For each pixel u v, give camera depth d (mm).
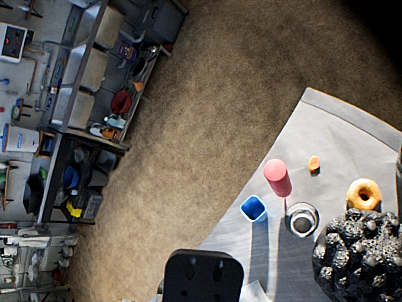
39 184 2278
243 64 642
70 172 2364
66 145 1760
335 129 162
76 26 1025
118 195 2256
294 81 428
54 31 1039
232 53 658
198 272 95
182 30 864
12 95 1476
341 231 172
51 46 1162
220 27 600
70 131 1605
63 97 1581
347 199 187
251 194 433
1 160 2022
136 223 2053
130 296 2271
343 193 197
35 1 751
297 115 234
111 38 952
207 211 1297
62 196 2673
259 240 438
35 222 2977
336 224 193
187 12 710
